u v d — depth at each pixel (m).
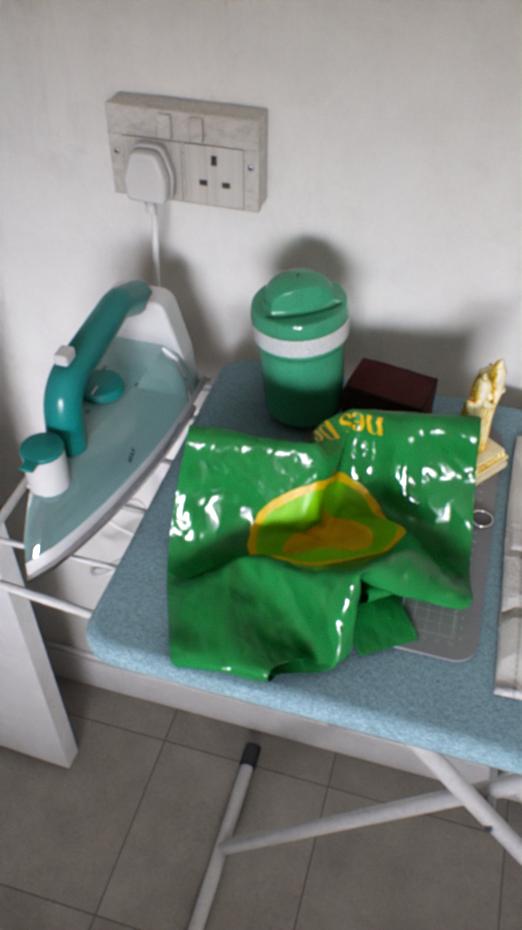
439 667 0.605
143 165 0.743
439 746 0.571
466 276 0.791
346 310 0.713
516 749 0.561
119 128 0.752
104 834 1.381
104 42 0.736
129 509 0.742
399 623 0.626
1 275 0.958
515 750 0.561
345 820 1.131
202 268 0.871
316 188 0.774
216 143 0.735
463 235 0.764
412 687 0.593
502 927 1.281
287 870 1.341
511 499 0.721
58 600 0.667
